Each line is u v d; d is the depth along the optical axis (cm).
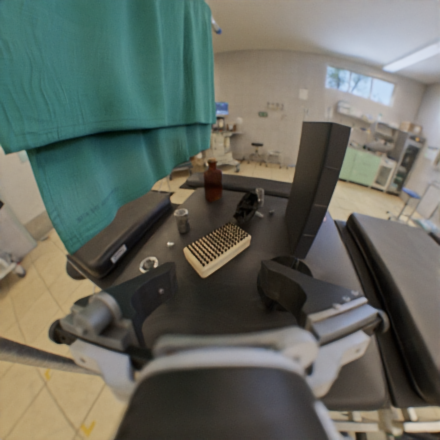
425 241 24.3
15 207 102.6
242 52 242.7
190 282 22.9
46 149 7.2
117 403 38.8
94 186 13.0
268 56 233.8
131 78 11.4
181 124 26.7
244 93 305.8
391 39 79.8
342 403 7.3
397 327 13.0
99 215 14.3
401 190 234.0
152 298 9.2
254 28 152.5
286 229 33.7
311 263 25.0
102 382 45.3
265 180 60.7
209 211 40.3
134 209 42.4
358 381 8.5
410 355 8.9
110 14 5.3
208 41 22.5
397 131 194.6
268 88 282.1
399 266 20.1
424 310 11.4
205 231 33.5
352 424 7.0
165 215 47.8
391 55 105.8
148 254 27.8
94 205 13.5
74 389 37.0
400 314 13.5
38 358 5.2
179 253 28.1
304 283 8.2
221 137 278.8
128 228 34.5
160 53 12.3
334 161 15.5
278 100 292.3
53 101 5.4
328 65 202.6
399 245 25.1
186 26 15.7
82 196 12.0
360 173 267.6
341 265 23.7
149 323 17.0
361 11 64.9
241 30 161.5
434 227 92.4
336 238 30.1
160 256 27.4
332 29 110.7
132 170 18.4
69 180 10.3
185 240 31.1
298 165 28.6
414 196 123.5
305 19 108.2
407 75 127.1
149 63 12.3
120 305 5.9
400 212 155.7
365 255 28.3
